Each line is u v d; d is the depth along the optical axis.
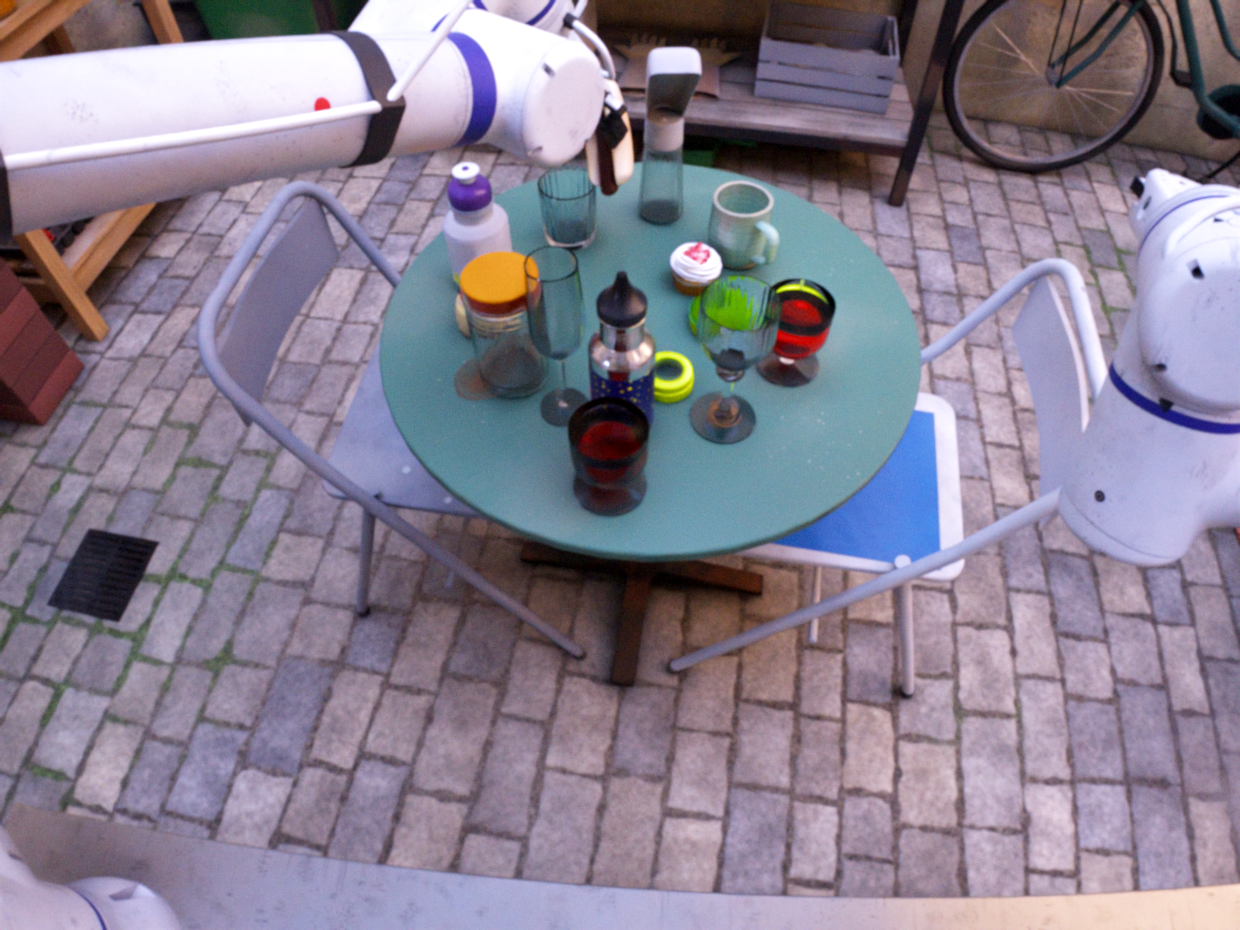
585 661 1.463
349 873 0.765
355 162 0.498
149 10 1.948
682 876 1.240
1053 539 1.604
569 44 0.555
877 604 1.524
